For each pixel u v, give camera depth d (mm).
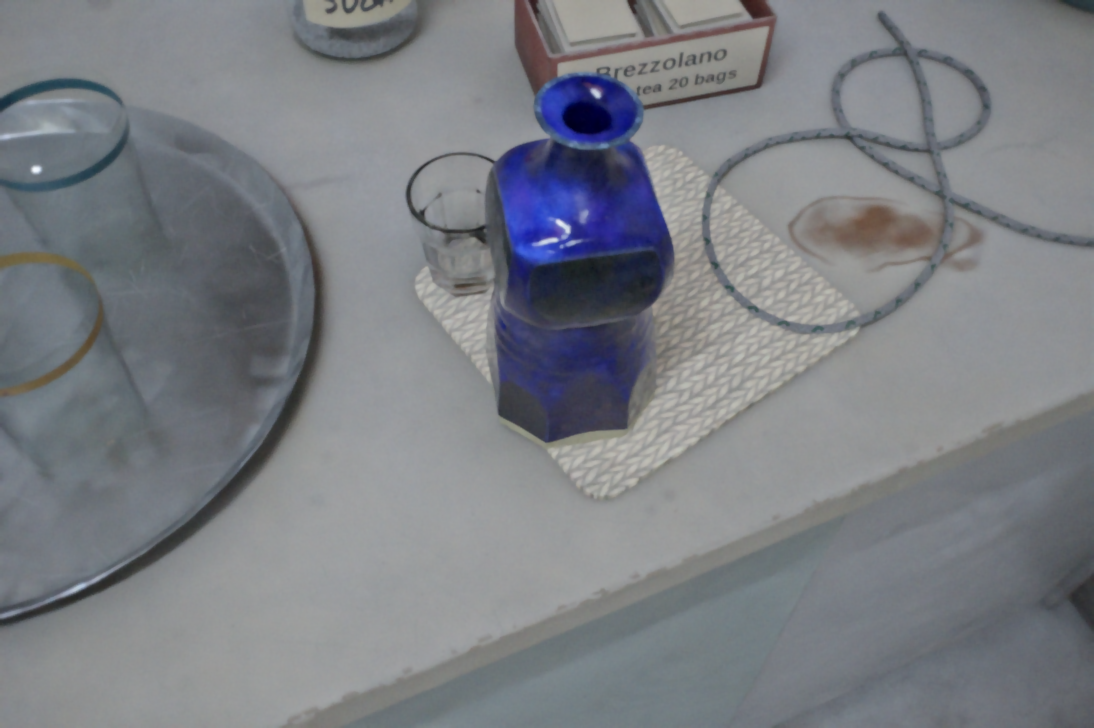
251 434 472
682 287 521
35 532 444
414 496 459
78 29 634
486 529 451
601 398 442
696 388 487
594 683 649
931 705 1258
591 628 562
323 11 585
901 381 497
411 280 528
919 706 1257
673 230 542
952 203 552
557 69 557
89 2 649
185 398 483
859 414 486
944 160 580
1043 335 513
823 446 476
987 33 642
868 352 506
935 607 1039
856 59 621
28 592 429
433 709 558
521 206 375
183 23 639
